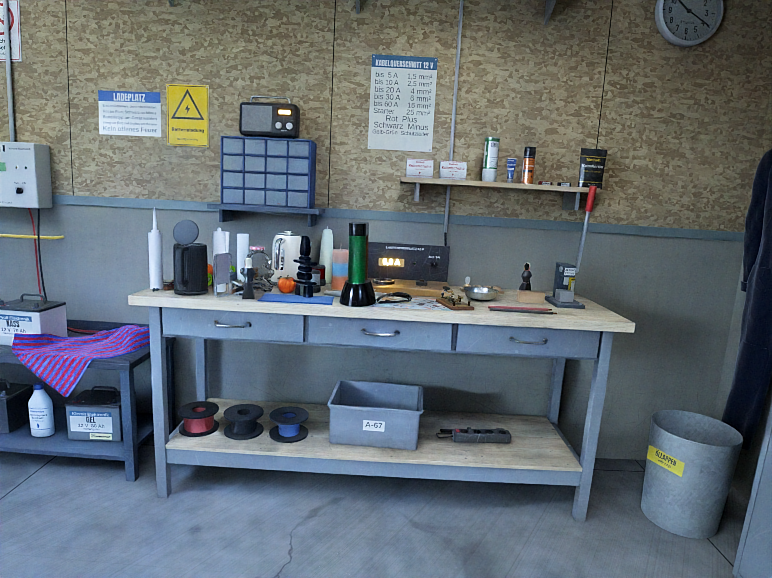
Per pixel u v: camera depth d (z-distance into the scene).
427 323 1.864
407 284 2.186
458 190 2.308
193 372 2.487
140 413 2.509
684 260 2.354
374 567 1.705
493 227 2.337
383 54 2.202
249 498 2.056
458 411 2.508
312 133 2.268
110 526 1.823
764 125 2.235
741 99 2.215
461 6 2.141
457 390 2.488
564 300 2.060
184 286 1.825
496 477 1.991
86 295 2.421
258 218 2.342
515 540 1.881
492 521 1.991
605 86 2.214
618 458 2.547
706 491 1.879
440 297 2.085
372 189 2.311
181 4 2.171
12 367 2.496
